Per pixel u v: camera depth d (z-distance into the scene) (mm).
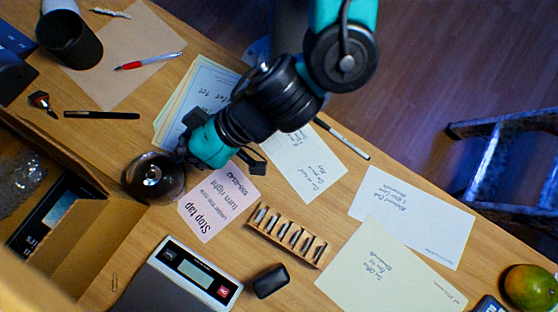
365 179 615
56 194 563
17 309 119
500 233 601
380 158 626
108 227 491
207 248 576
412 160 1523
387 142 1540
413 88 1610
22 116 620
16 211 575
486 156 1234
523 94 1623
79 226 394
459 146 1548
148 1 688
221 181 604
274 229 568
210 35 1638
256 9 1683
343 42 315
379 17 1697
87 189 567
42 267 371
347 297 562
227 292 538
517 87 1631
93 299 550
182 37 671
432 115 1580
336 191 608
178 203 592
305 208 599
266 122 406
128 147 614
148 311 514
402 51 1656
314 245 565
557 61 1673
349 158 624
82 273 503
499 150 1241
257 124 405
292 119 372
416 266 577
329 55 328
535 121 1168
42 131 591
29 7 675
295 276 570
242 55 1619
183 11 1665
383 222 597
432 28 1693
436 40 1677
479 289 576
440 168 1519
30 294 126
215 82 648
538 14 1736
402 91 1604
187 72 652
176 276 536
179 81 648
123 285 557
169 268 540
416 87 1612
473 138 1559
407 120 1569
